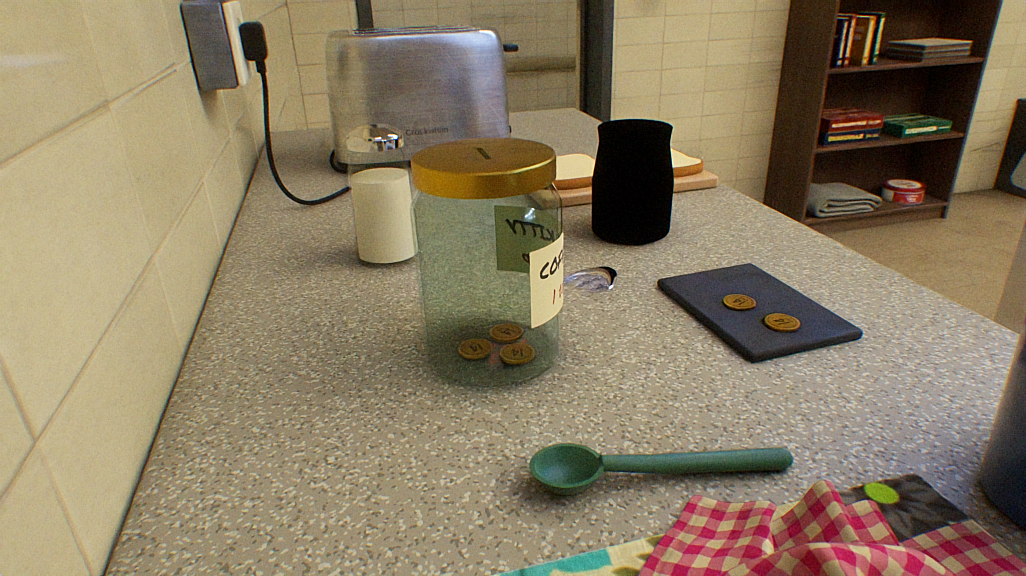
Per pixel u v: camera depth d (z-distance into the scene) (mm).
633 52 2837
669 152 661
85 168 377
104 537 335
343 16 2485
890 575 241
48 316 310
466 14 4246
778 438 396
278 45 1795
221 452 399
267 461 391
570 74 4583
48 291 313
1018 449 319
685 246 674
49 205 327
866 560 238
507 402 437
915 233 3122
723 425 408
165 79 578
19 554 260
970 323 514
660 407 427
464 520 344
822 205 3091
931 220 3272
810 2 2803
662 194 661
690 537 323
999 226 3171
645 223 667
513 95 4538
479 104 954
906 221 3257
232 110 903
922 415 411
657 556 314
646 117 2975
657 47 2856
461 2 4208
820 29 2767
